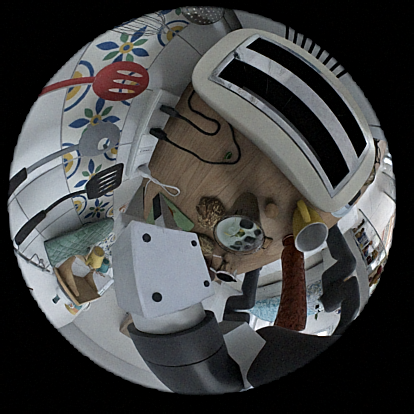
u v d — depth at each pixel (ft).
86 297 0.783
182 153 1.127
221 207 1.153
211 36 0.270
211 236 1.459
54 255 0.357
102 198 1.006
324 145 0.268
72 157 0.429
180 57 0.420
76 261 0.985
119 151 0.827
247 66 0.204
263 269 2.206
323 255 2.643
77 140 0.394
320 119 0.178
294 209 0.890
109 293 4.128
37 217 0.185
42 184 0.252
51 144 0.216
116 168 0.685
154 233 0.260
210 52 0.195
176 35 0.192
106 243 1.723
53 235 0.465
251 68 0.204
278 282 4.831
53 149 0.248
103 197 1.013
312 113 0.190
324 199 0.276
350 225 0.934
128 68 0.211
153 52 0.271
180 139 1.066
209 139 0.961
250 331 0.196
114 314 3.374
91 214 0.959
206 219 1.169
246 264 1.440
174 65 0.474
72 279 0.646
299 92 0.170
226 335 0.185
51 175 0.313
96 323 2.124
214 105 0.322
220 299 6.061
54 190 0.384
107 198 1.089
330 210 0.274
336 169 0.256
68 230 0.679
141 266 0.186
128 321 3.106
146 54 0.261
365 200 1.404
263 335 0.184
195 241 0.352
